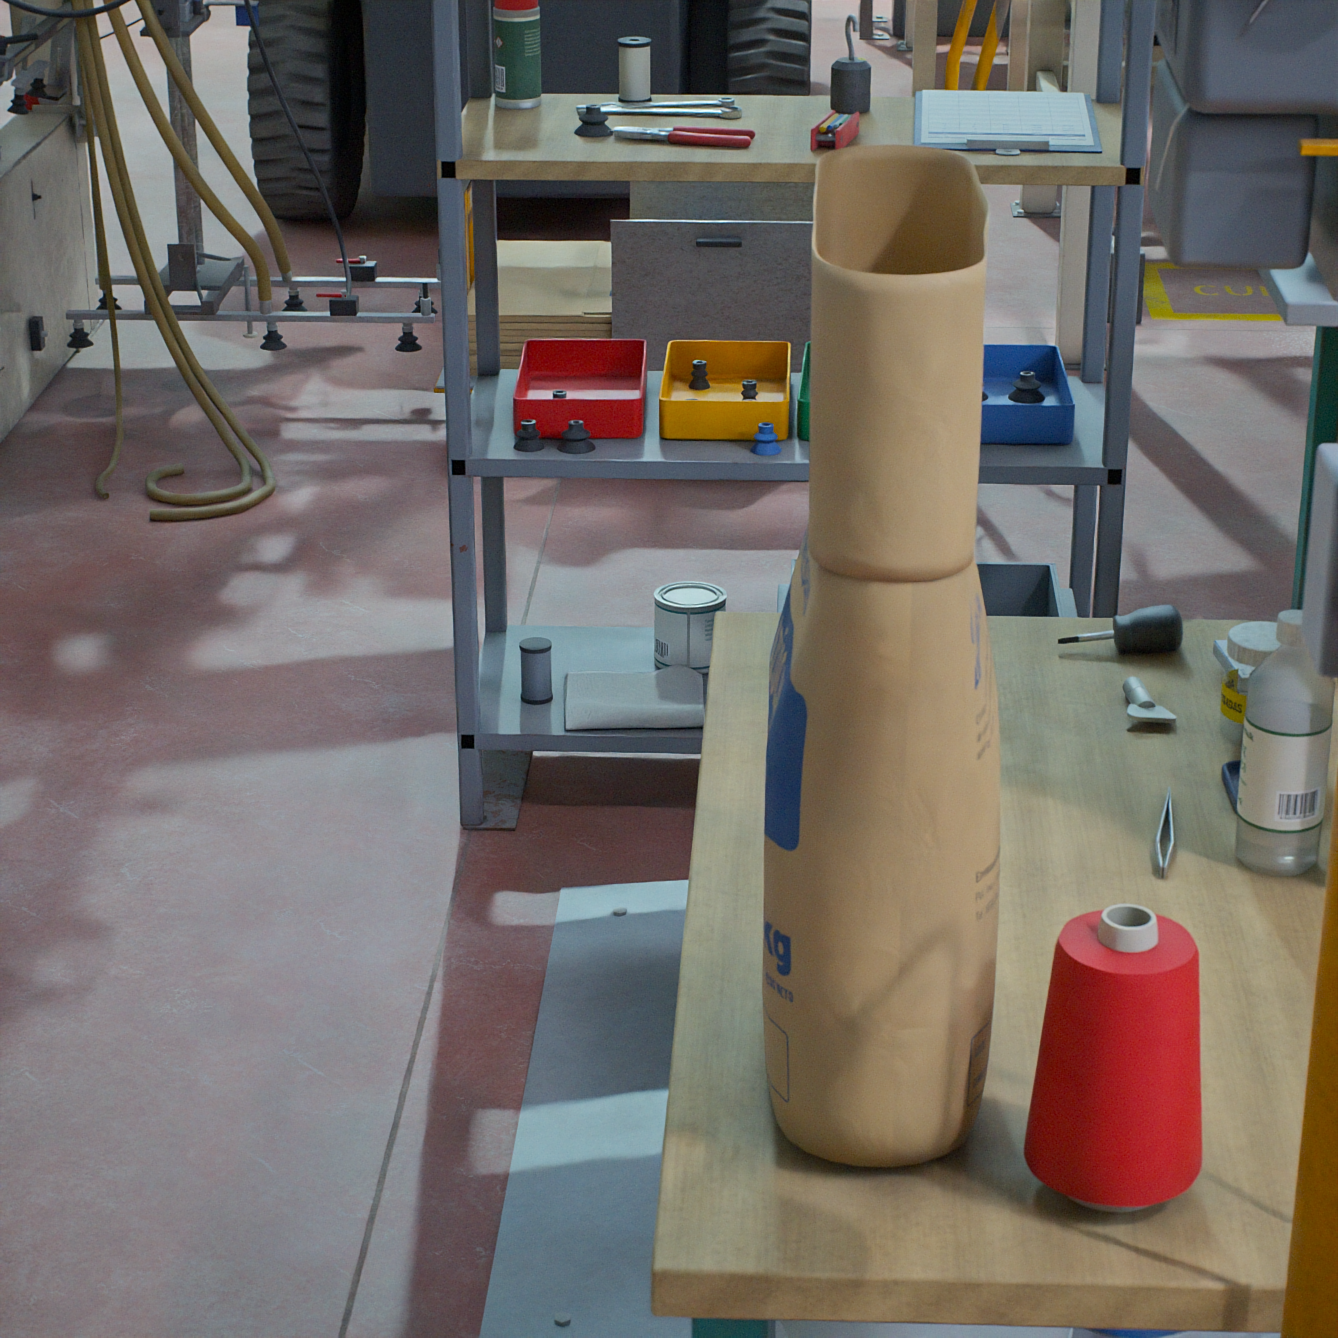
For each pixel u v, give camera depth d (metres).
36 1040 3.339
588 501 4.986
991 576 4.008
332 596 4.590
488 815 3.860
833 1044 1.499
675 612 3.914
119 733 4.116
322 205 6.562
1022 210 6.739
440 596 4.588
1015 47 7.381
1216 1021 1.688
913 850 1.448
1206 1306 1.456
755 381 3.786
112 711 4.186
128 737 4.103
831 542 1.382
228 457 5.203
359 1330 2.831
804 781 1.448
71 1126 3.171
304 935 3.568
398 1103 3.212
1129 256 3.480
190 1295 2.885
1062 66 6.606
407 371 5.666
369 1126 3.169
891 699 1.405
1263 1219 1.503
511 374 3.942
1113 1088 1.465
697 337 5.112
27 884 3.694
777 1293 1.466
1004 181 3.452
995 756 1.479
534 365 3.919
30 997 3.430
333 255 6.449
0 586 4.634
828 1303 1.467
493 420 3.762
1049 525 4.871
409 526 4.877
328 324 5.960
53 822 3.856
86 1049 3.320
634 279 5.076
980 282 1.338
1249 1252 1.476
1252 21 1.330
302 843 3.797
